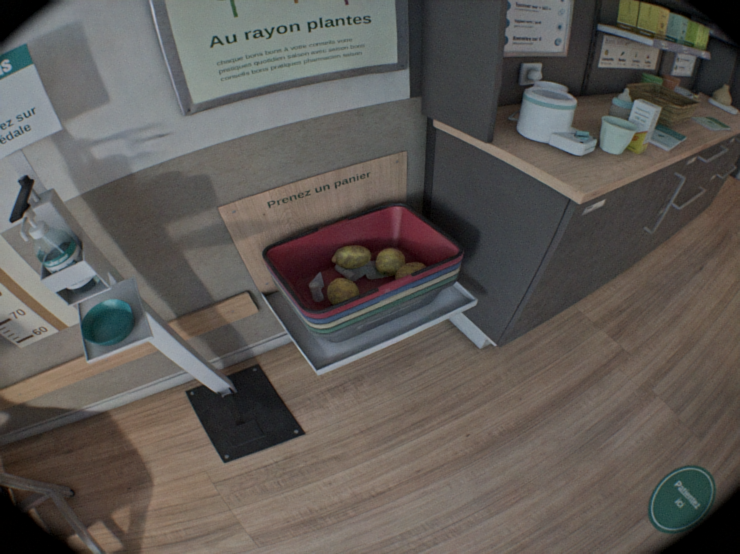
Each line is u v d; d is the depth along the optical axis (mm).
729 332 1297
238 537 870
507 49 793
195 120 651
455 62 688
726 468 836
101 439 1106
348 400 1259
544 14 728
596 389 1211
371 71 728
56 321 809
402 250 1132
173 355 949
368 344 1031
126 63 483
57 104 467
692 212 1539
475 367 1328
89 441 1092
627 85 941
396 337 1010
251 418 1205
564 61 913
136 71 507
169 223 805
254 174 823
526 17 721
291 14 541
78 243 573
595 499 895
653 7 623
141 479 1003
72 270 505
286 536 884
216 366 1325
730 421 985
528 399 1216
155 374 1196
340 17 586
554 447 1069
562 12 739
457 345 1400
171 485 999
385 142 929
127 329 576
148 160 663
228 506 958
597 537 777
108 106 531
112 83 500
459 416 1193
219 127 690
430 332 1448
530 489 966
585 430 1099
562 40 831
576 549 759
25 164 455
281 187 884
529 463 1038
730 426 969
